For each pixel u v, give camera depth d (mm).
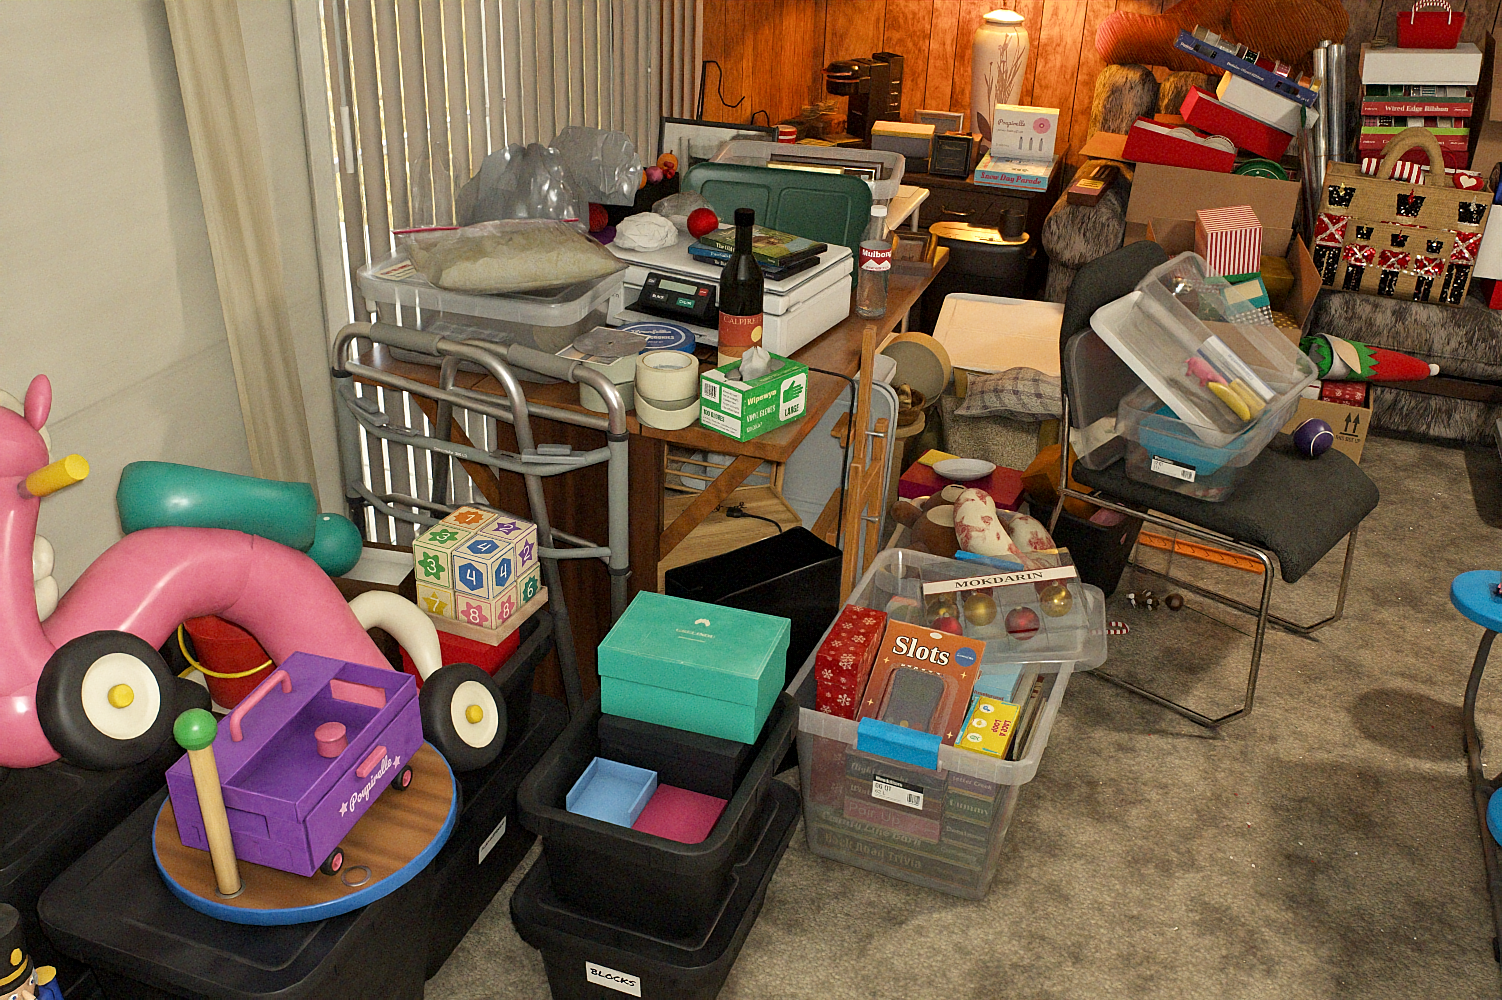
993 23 4577
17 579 1556
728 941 1973
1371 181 3883
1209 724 2814
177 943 1548
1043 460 3169
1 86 1873
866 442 2661
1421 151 4090
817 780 2388
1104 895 2377
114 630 1509
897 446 3495
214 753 1586
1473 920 2354
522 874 2370
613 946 1959
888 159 4499
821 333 2627
